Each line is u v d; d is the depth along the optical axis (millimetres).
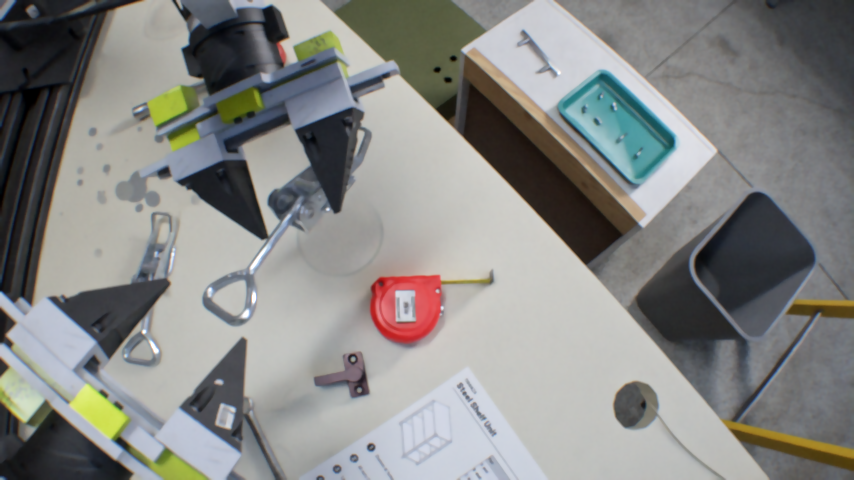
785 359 938
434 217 556
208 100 308
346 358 510
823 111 1449
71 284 545
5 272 515
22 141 592
